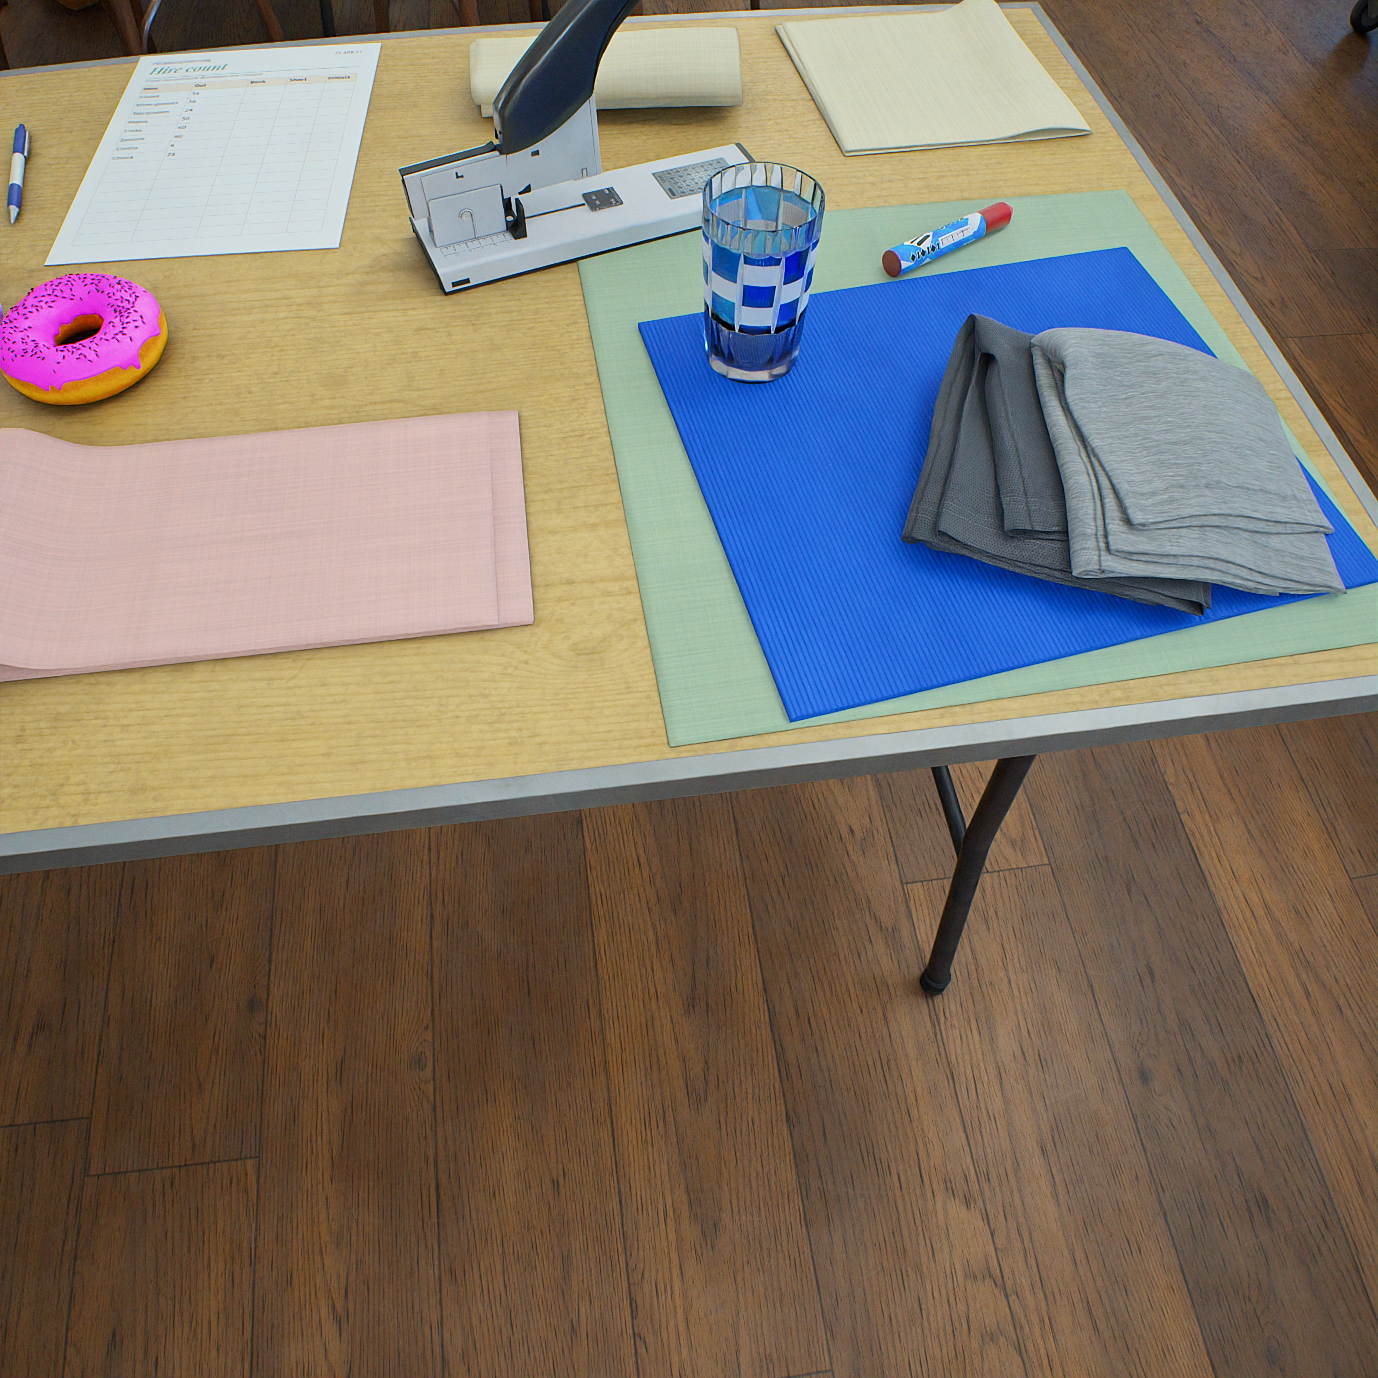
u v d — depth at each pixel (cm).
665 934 125.2
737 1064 117.2
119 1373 99.5
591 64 64.1
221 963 122.3
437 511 59.1
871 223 75.0
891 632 55.0
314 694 53.1
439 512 59.1
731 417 63.4
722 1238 107.6
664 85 79.0
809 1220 108.6
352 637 54.3
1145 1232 108.0
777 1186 110.4
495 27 90.2
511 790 50.3
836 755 51.6
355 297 69.9
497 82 78.9
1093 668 54.5
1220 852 131.6
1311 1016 120.4
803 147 80.4
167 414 63.8
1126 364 60.1
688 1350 102.0
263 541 57.8
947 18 91.2
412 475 60.5
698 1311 103.9
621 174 75.1
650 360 66.7
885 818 133.7
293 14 246.1
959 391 61.3
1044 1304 104.4
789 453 61.8
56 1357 100.0
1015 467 56.7
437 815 50.5
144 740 51.5
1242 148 220.1
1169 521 54.7
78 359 61.7
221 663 54.0
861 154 79.8
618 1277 105.5
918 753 52.0
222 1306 103.1
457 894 127.5
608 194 73.4
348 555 57.3
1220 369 61.5
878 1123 113.9
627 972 122.6
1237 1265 106.2
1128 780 137.0
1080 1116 114.4
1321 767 138.4
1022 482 56.4
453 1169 110.8
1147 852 131.5
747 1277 105.6
